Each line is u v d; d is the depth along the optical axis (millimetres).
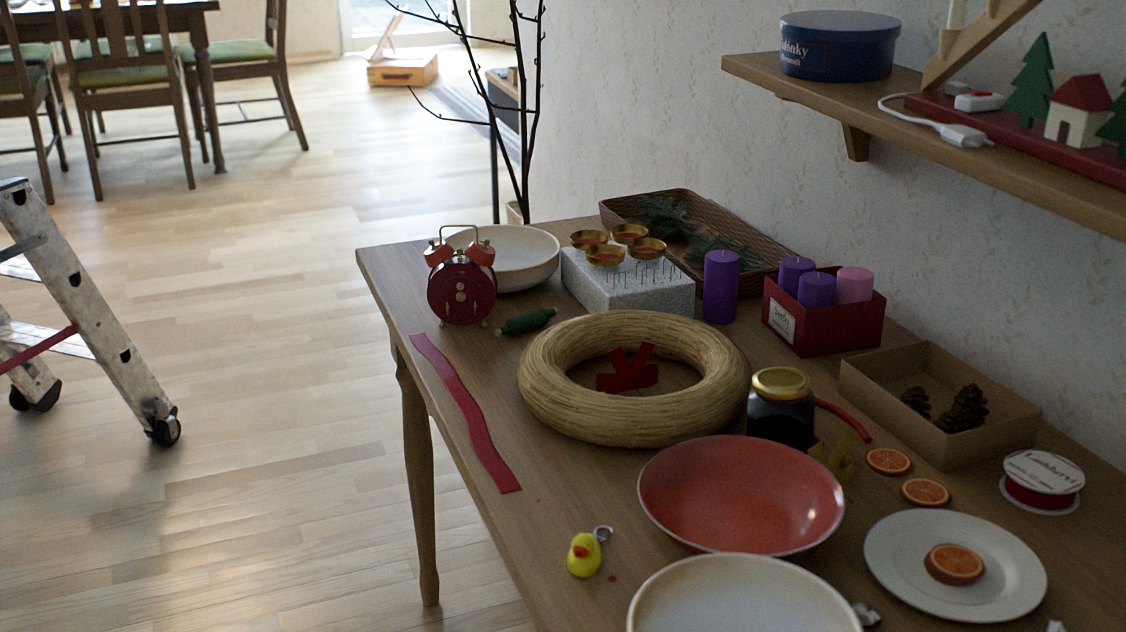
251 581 2157
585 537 1008
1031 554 1023
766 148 1814
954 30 1160
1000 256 1318
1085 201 931
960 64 1169
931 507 1113
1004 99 1144
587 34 2516
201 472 2518
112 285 3532
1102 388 1197
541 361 1293
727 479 1138
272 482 2477
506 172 4613
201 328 3229
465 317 1503
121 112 5614
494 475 1175
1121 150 985
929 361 1366
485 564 2199
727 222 1813
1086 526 1084
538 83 2015
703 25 1958
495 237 1749
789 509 1094
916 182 1449
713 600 966
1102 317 1180
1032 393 1303
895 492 1141
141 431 2689
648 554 1049
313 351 3083
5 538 2293
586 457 1208
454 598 2105
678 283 1508
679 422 1196
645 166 2317
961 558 1011
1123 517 1097
